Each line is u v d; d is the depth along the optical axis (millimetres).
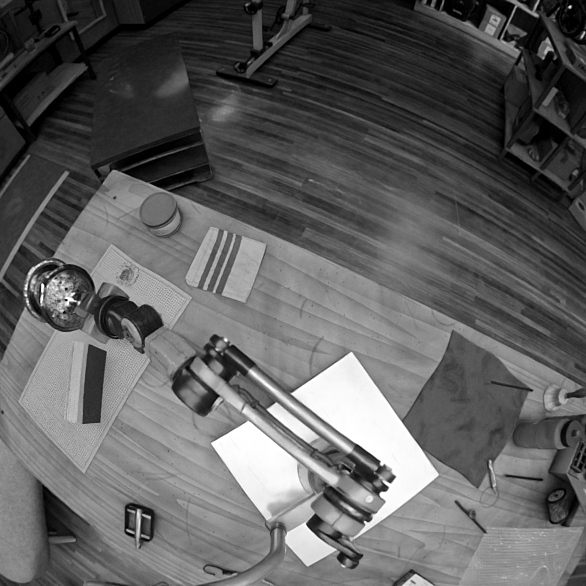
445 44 2705
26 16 1479
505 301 1750
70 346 739
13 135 1812
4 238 1770
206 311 791
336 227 1855
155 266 824
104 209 877
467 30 2873
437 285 1765
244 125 2097
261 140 2052
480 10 2735
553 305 1754
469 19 2880
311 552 592
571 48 1137
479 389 745
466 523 625
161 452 675
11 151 1871
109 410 695
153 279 809
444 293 1751
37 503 939
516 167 2123
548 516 608
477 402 734
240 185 1927
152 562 569
